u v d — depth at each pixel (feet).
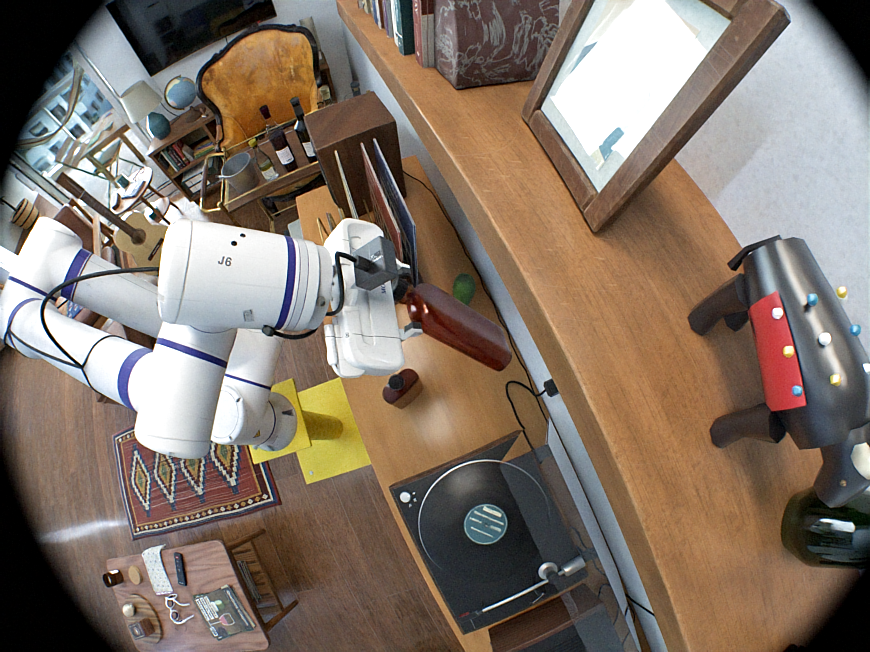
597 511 2.324
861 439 0.196
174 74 4.110
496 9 0.574
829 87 0.257
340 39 5.547
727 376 0.511
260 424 2.453
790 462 0.442
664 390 0.501
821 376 0.255
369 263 1.023
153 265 5.153
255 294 0.815
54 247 1.020
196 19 3.317
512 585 1.953
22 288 0.839
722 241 0.629
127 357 0.863
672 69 0.330
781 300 0.328
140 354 0.900
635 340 0.532
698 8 0.243
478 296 3.049
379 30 0.954
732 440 0.427
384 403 2.684
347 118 2.432
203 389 0.941
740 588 0.354
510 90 0.781
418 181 3.529
